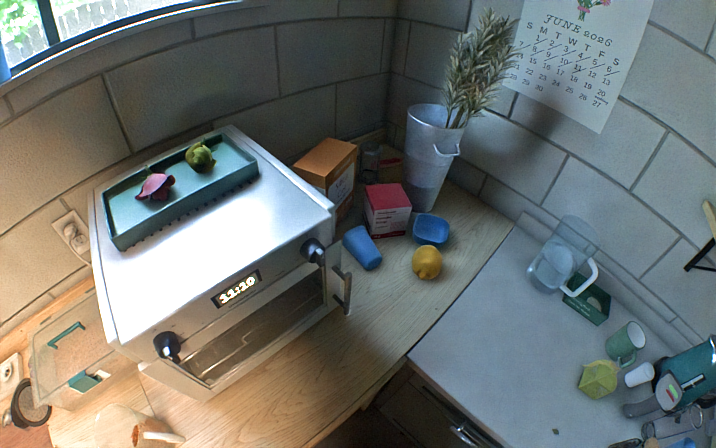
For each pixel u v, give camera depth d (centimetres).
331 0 59.9
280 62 62.9
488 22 43.6
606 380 41.3
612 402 43.2
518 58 58.5
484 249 76.0
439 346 56.3
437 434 75.5
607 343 52.9
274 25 55.2
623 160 49.7
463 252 74.9
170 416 41.4
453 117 71.3
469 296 65.2
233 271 32.0
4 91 21.0
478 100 54.7
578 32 43.3
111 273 29.8
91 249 32.1
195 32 44.2
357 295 64.5
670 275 47.4
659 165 42.2
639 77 37.7
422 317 61.1
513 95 65.5
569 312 61.5
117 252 32.2
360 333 58.0
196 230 36.1
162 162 43.3
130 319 26.0
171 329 28.3
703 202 34.9
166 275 30.7
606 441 37.1
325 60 71.6
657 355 49.1
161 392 44.4
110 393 41.4
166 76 45.7
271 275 37.1
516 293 65.9
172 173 43.2
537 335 57.4
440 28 69.8
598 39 40.6
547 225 76.0
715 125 26.7
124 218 35.3
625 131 46.3
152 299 28.2
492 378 50.9
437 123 75.3
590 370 48.9
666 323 50.1
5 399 29.8
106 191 37.2
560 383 48.6
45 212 38.5
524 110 65.3
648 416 38.1
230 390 47.3
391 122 105.2
